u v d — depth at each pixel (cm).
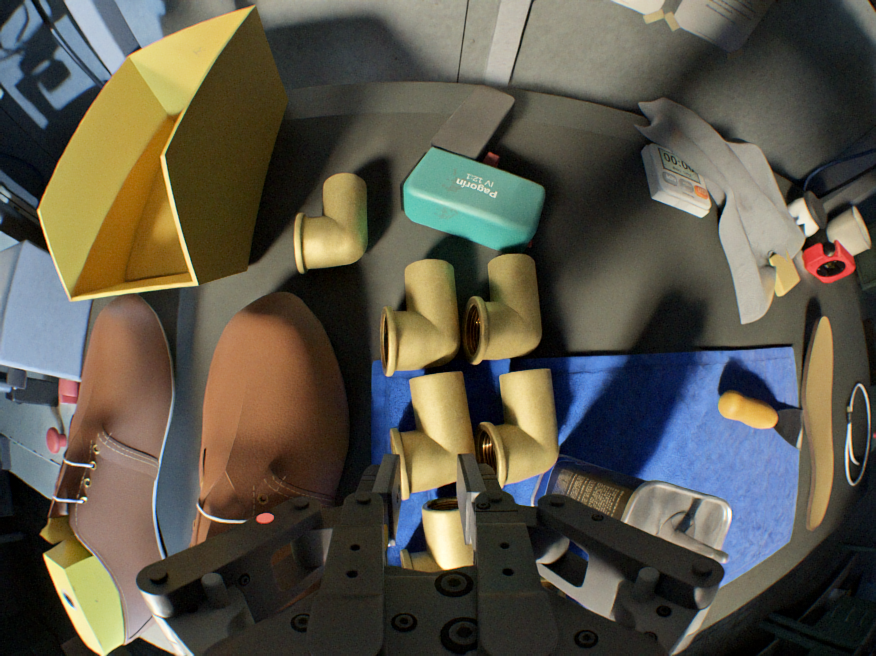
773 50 22.9
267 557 6.5
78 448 12.8
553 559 8.2
